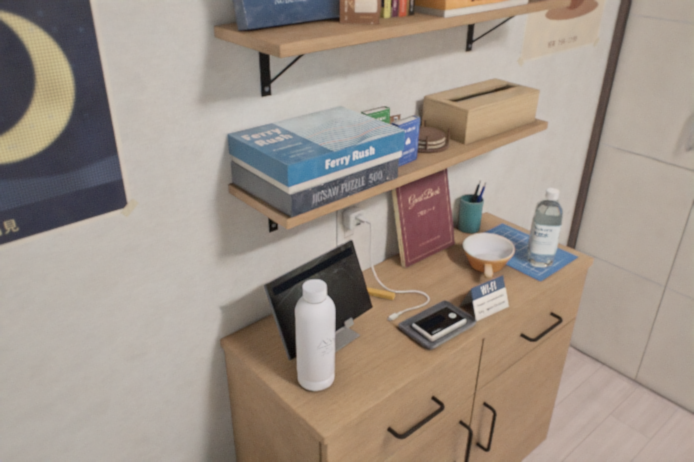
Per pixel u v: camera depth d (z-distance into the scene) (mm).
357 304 1283
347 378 1170
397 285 1451
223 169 1130
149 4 925
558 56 1768
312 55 1169
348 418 1080
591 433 2086
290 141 1070
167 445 1303
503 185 1836
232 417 1382
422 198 1513
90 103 921
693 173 1903
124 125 971
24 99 858
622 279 2206
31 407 1050
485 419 1502
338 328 1245
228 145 1112
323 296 1053
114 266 1054
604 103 2029
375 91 1320
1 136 856
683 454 2012
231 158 1133
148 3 924
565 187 2125
